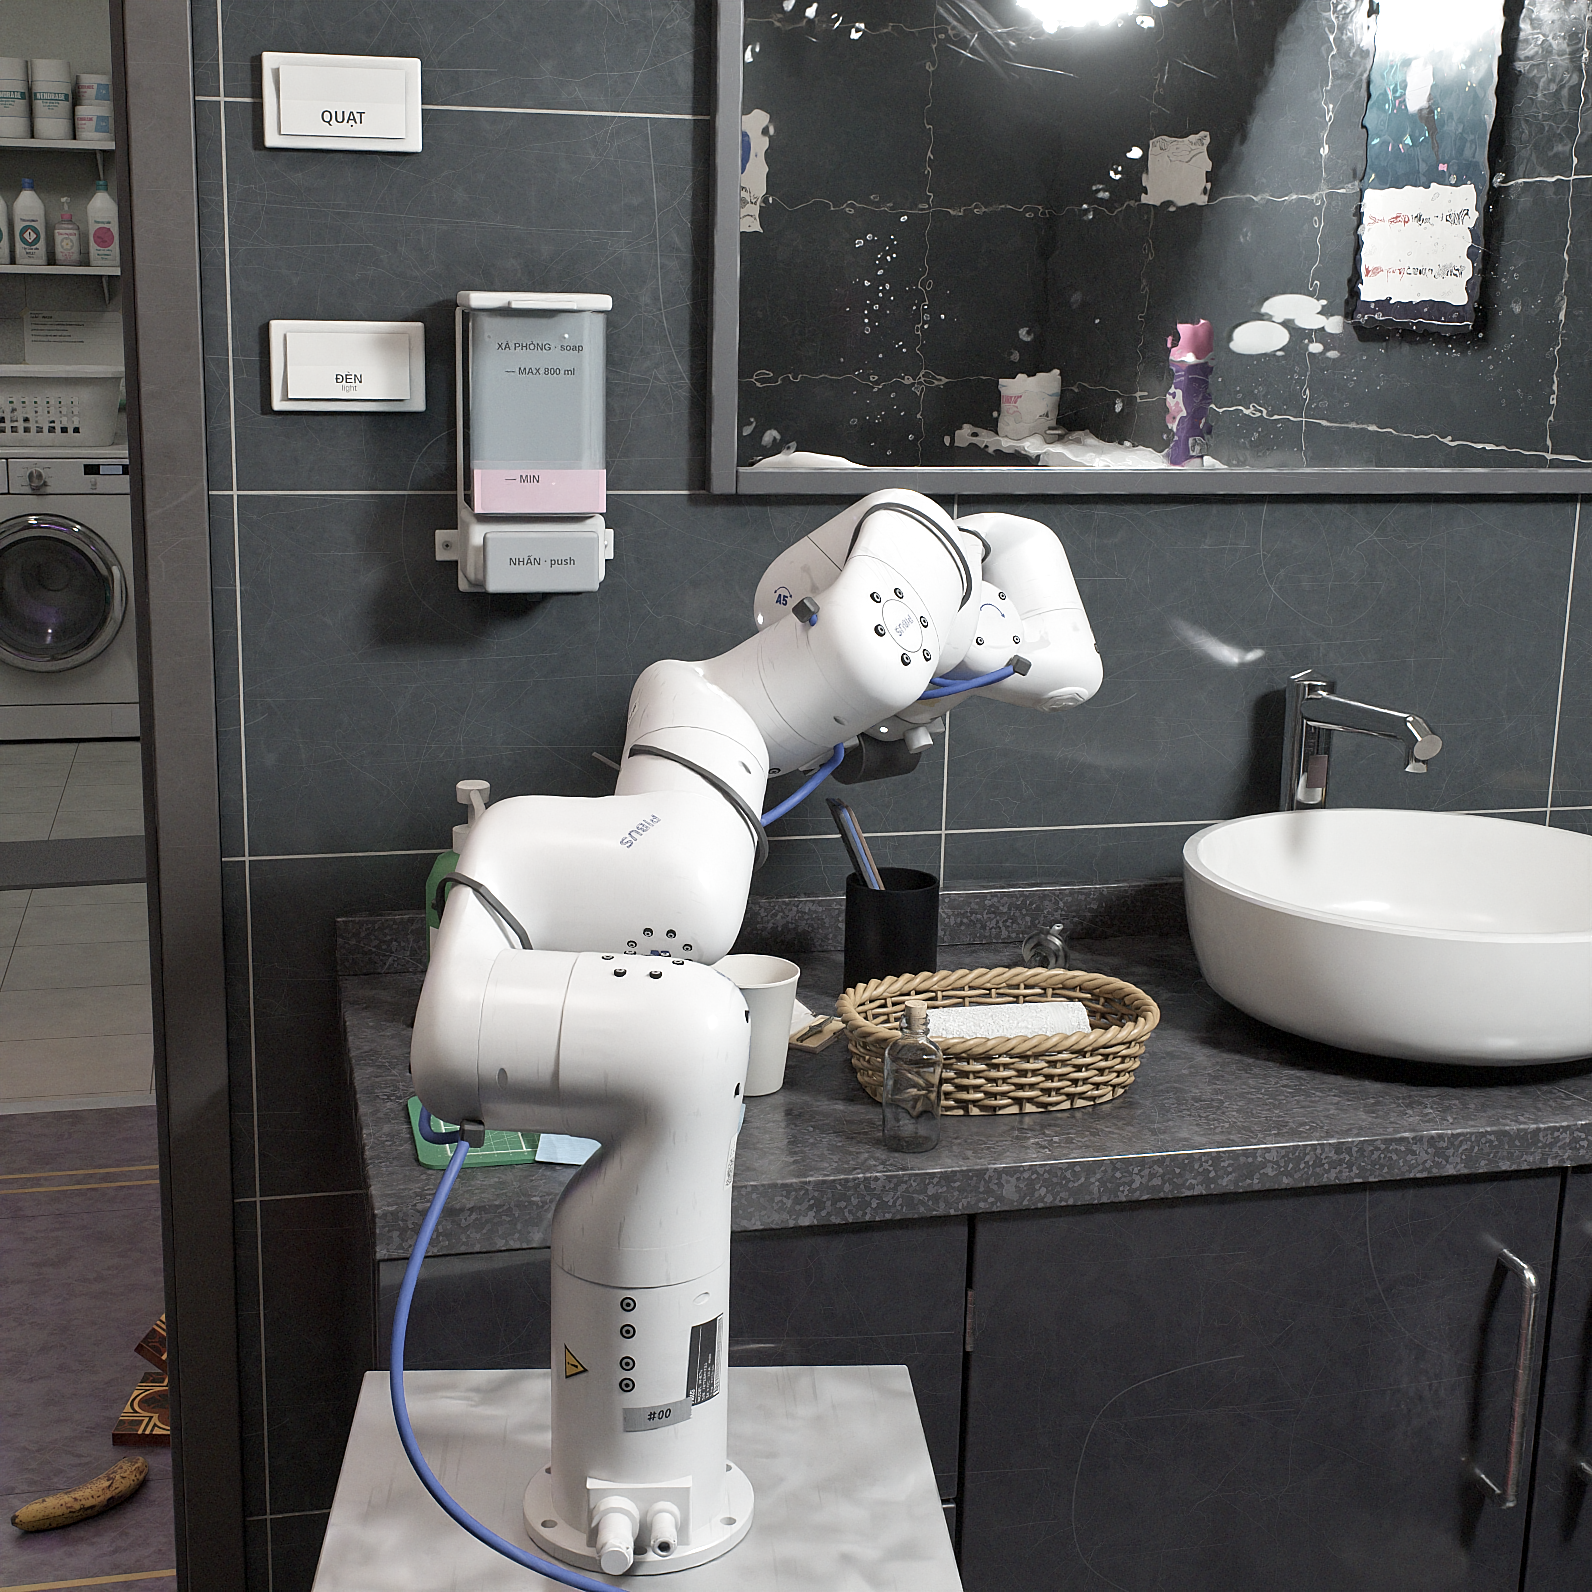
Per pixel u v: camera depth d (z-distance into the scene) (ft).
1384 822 6.477
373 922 6.140
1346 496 6.603
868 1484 4.140
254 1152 6.264
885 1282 4.977
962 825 6.547
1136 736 6.614
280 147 5.674
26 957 14.935
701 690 4.242
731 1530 3.918
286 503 5.899
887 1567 3.875
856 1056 5.333
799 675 4.355
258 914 6.120
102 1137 11.895
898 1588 3.814
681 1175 3.734
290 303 5.792
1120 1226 5.085
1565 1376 5.467
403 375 5.844
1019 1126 5.167
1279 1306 5.231
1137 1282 5.128
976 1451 5.126
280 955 6.159
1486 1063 5.393
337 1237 6.376
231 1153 6.333
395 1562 3.858
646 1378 3.807
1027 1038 5.153
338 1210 6.359
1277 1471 5.331
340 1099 6.208
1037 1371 5.117
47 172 22.302
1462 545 6.726
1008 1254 5.034
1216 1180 5.079
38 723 21.469
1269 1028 5.887
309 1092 6.264
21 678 21.336
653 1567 3.831
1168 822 6.699
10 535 20.882
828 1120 5.178
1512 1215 5.328
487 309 5.871
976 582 5.092
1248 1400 5.268
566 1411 3.881
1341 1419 5.341
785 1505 4.063
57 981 14.452
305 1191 6.324
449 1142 3.819
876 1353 5.010
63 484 21.028
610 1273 3.768
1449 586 6.746
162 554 5.816
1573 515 6.791
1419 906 6.461
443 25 5.730
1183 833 6.719
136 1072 12.860
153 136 5.591
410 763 6.127
